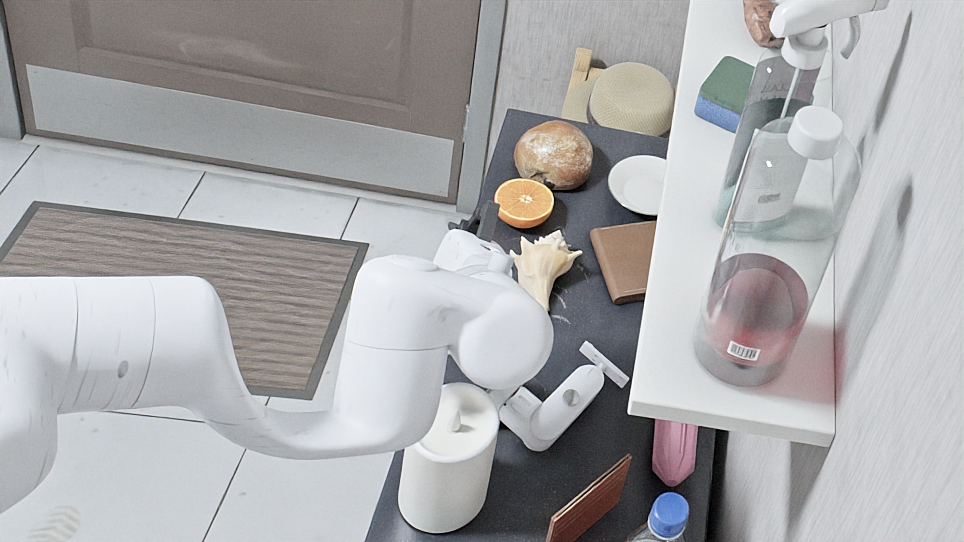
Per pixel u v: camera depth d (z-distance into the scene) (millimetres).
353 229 2606
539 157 1575
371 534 1212
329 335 2400
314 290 2465
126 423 2190
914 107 864
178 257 2453
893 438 750
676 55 2436
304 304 2436
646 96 2240
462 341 951
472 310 949
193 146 2607
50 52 2460
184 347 829
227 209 2572
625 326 1464
